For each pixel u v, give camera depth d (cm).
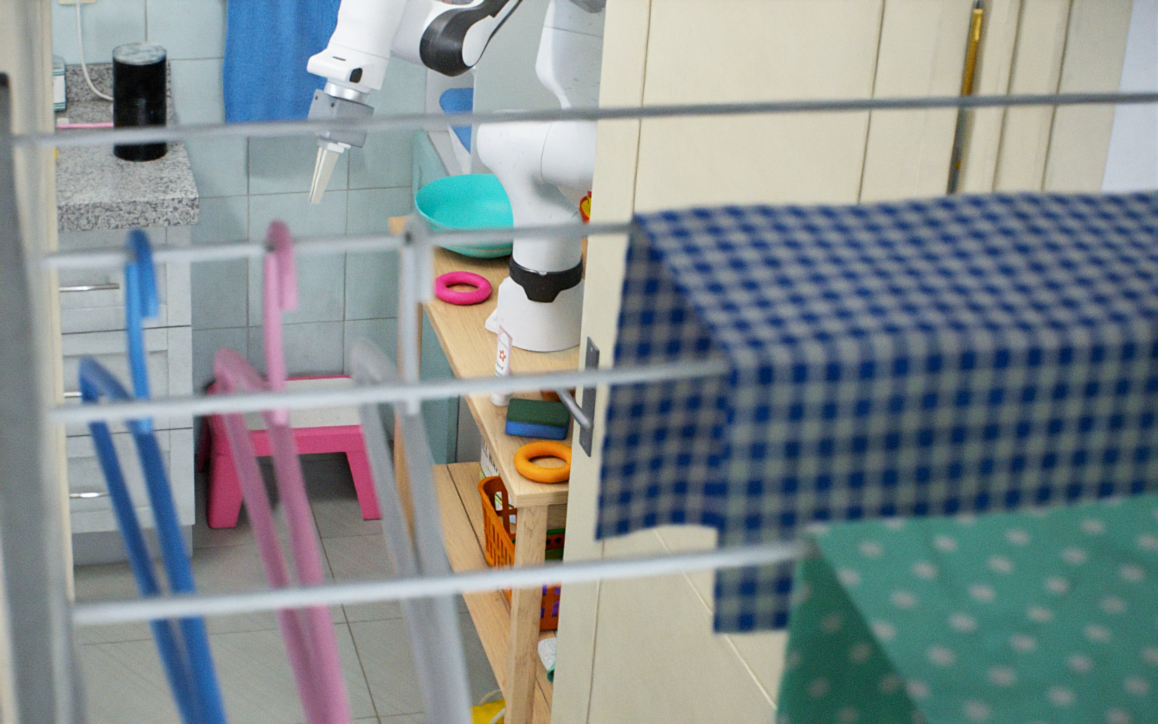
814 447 78.6
